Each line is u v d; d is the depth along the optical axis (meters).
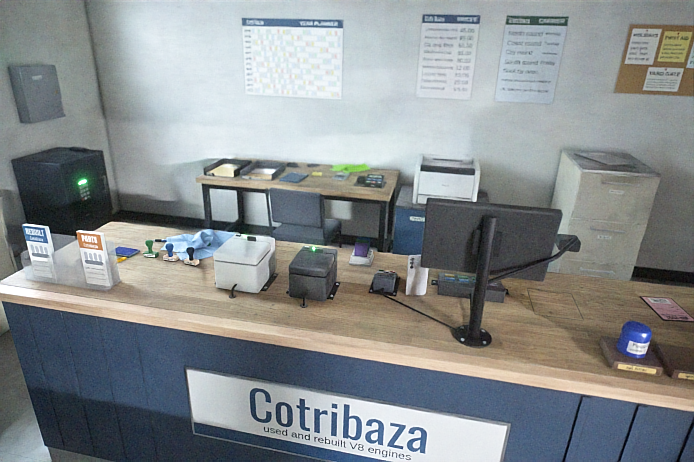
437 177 3.396
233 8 3.734
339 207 4.178
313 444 1.667
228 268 1.696
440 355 1.410
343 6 3.553
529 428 1.448
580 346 1.469
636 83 3.320
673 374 1.334
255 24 3.737
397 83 3.677
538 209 1.314
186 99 4.110
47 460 2.079
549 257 1.377
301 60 3.764
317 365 1.536
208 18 3.806
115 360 1.734
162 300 1.658
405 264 1.967
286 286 1.772
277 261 1.964
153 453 1.878
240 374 1.625
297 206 3.136
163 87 4.114
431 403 1.494
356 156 3.969
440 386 1.461
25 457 2.090
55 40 3.723
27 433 2.214
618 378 1.333
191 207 4.514
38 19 3.551
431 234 1.421
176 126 4.228
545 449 1.464
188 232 2.223
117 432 1.877
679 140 3.401
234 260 1.677
